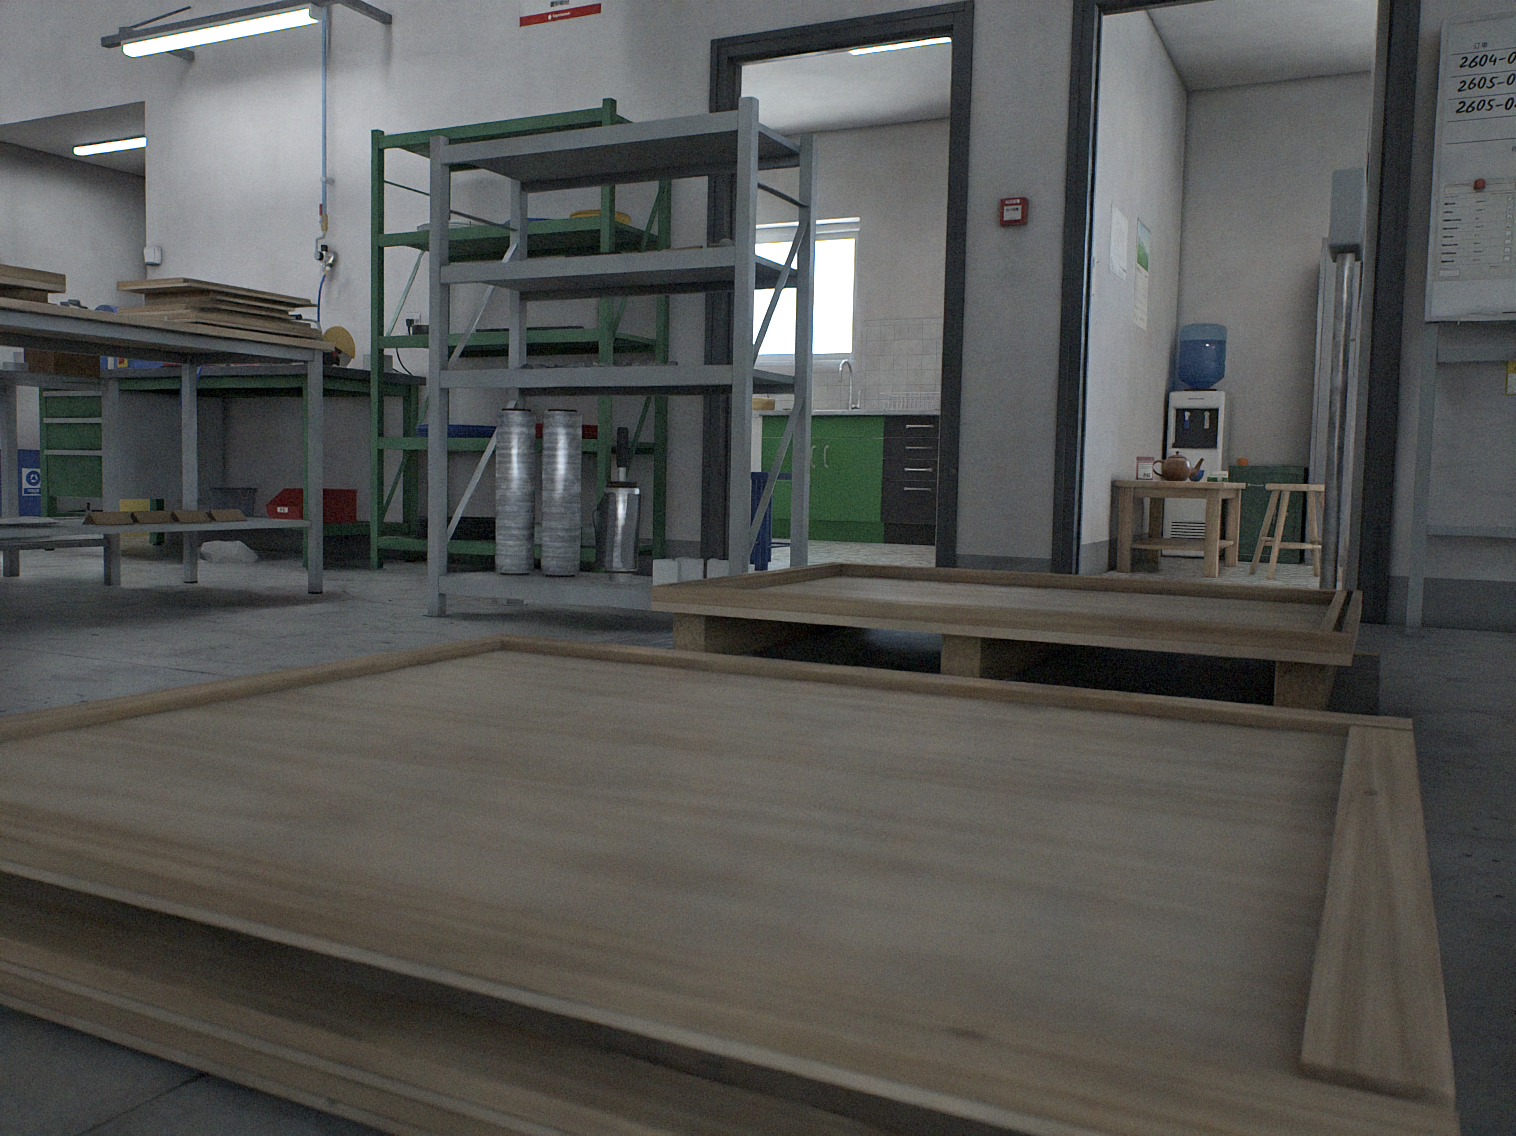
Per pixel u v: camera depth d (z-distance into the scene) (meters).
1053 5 4.473
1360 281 4.797
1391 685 2.841
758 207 8.981
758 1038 0.692
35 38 6.941
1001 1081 0.631
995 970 0.808
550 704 1.688
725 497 5.219
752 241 3.230
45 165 9.811
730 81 5.085
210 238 6.415
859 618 2.243
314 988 0.910
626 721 1.585
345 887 0.885
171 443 6.060
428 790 1.226
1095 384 5.721
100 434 5.833
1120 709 1.717
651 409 5.301
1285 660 1.931
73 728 1.471
